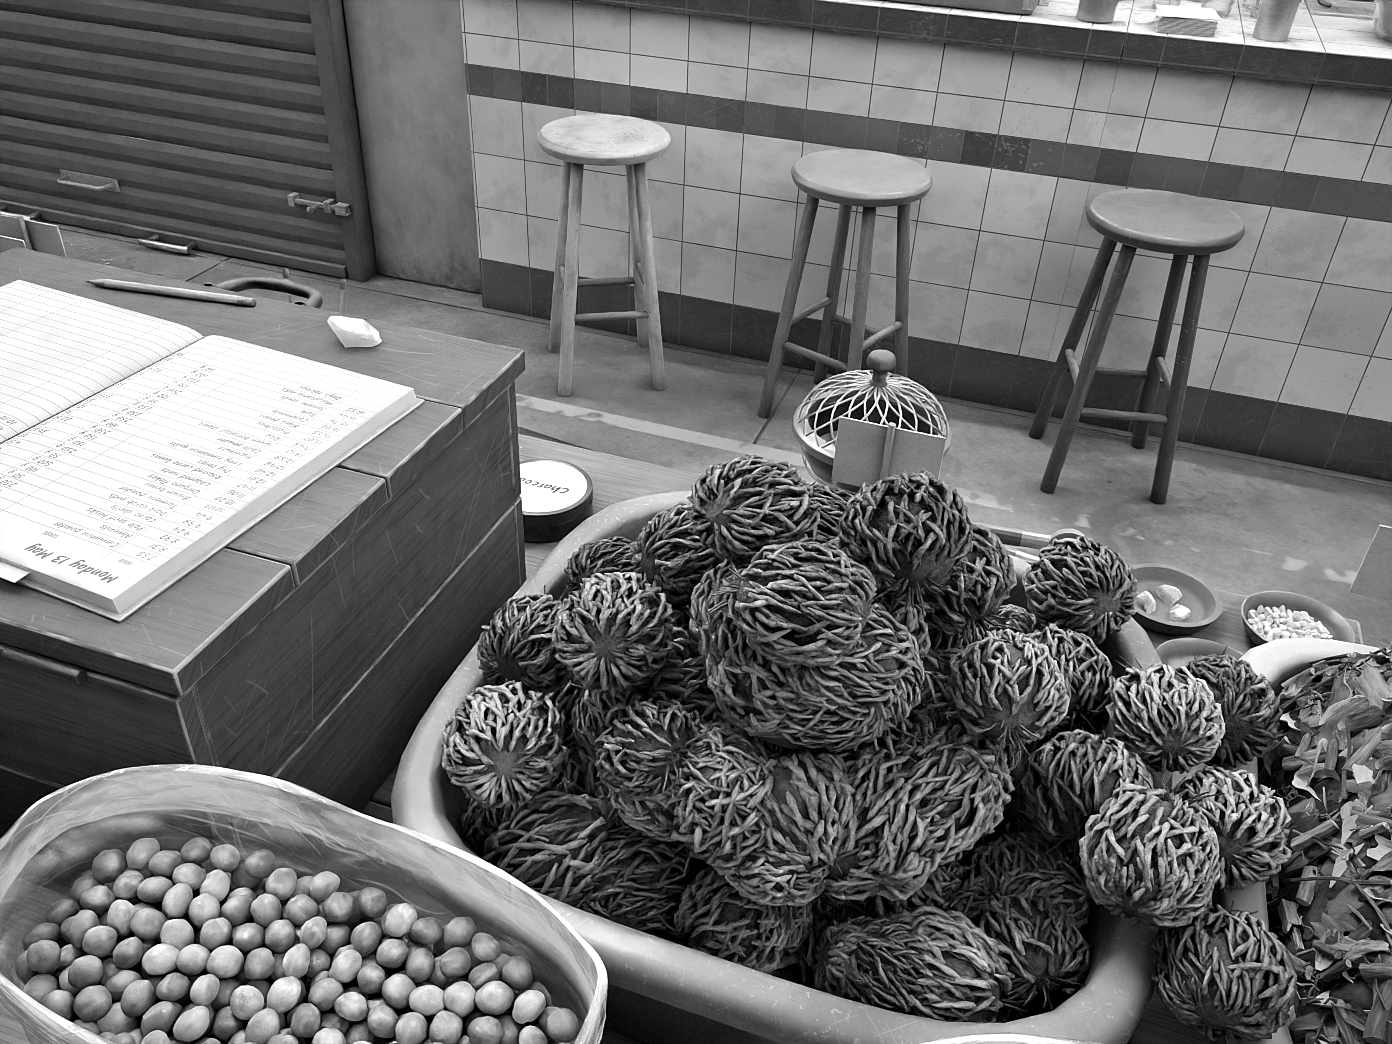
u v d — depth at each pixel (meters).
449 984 0.512
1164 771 0.660
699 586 0.639
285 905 0.544
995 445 2.810
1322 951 0.586
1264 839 0.612
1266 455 2.802
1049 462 2.614
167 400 0.788
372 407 0.791
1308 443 2.752
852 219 2.836
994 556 0.662
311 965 0.517
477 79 2.975
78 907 0.543
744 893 0.599
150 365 0.839
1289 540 2.521
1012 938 0.617
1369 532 2.558
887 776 0.598
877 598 0.607
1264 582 2.392
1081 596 0.764
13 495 0.689
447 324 3.249
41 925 0.529
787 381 3.044
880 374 0.985
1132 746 0.656
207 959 0.509
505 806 0.676
